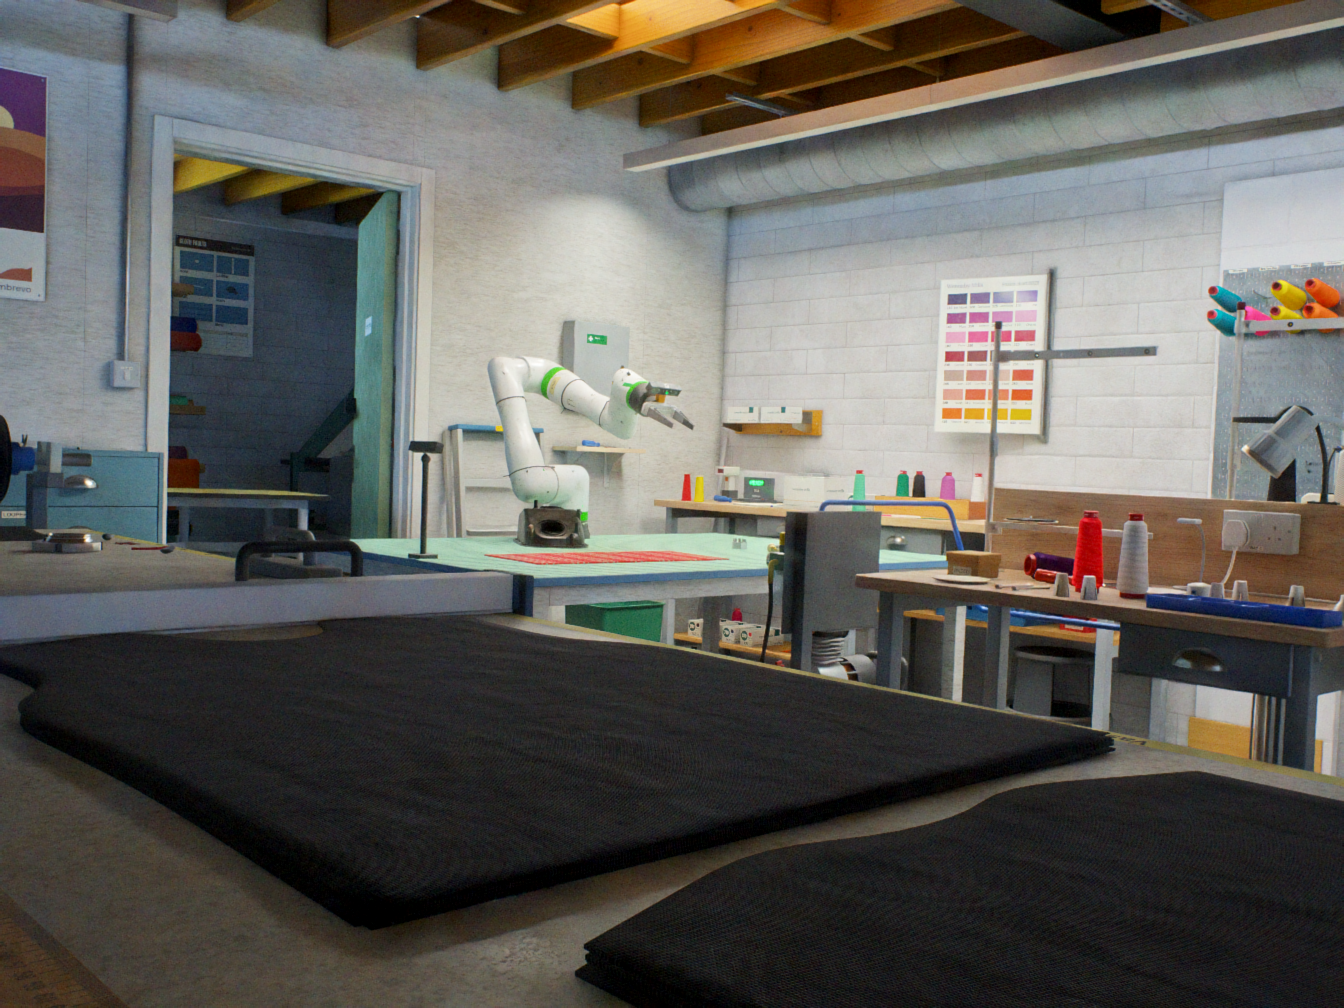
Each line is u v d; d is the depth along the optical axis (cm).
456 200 520.1
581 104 549.5
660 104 569.1
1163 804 64.8
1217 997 41.1
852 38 463.8
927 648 535.0
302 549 127.6
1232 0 420.8
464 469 529.8
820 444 577.8
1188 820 62.0
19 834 56.1
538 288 549.0
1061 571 295.7
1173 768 76.8
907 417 542.4
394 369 802.6
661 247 593.0
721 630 573.9
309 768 65.3
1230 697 437.5
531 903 49.9
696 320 609.9
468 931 46.8
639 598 334.9
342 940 45.5
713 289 615.9
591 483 573.9
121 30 431.4
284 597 120.8
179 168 772.1
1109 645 426.5
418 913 47.9
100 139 429.0
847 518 321.9
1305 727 225.1
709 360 616.9
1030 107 454.2
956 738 78.3
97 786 64.2
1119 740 84.1
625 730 77.0
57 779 65.2
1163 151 459.4
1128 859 55.4
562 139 552.8
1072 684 486.2
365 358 569.2
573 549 406.1
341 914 47.1
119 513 396.2
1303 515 272.2
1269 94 397.4
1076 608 253.0
